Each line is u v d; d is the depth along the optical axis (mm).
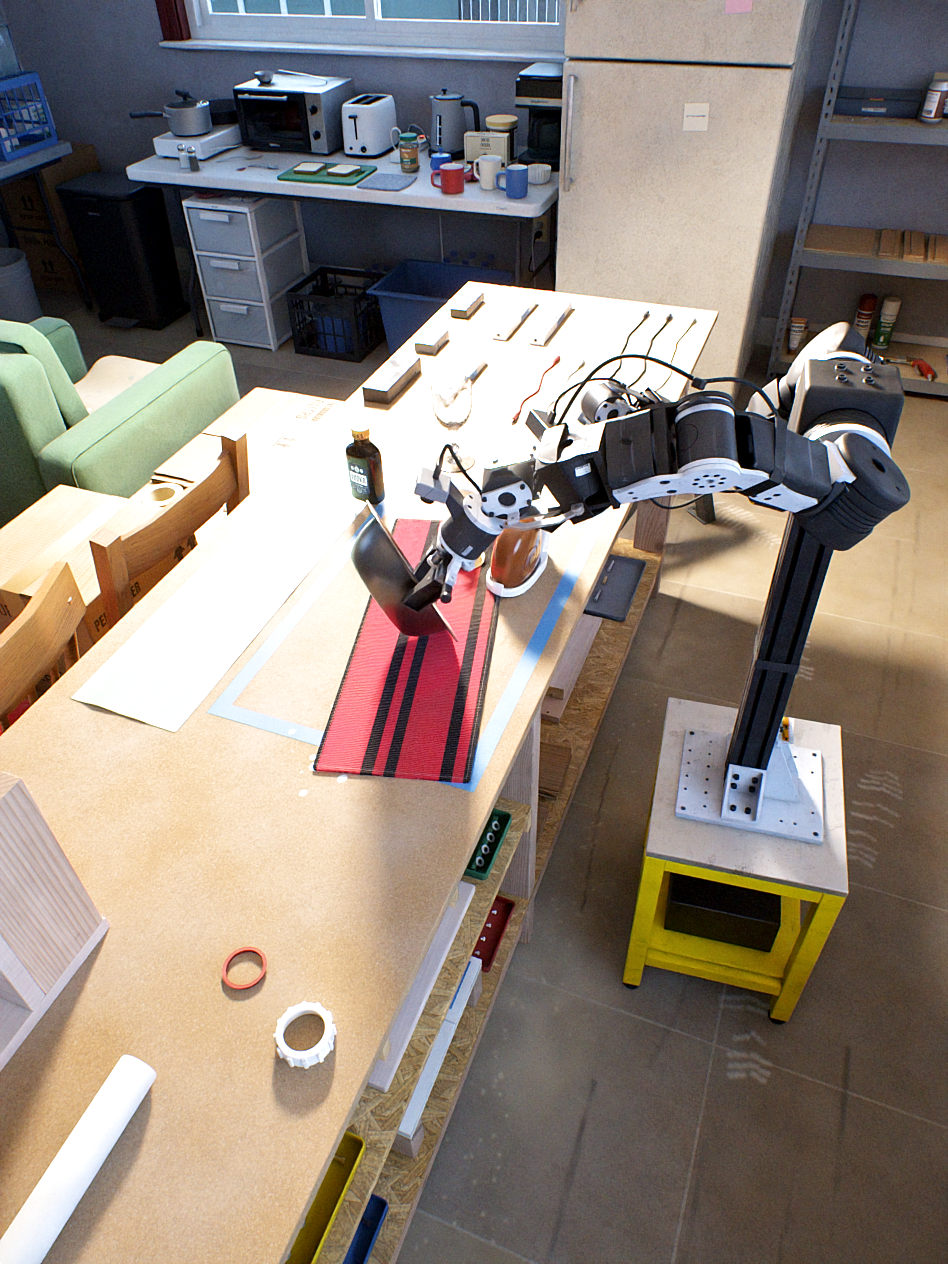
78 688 1239
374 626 1312
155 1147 798
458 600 1351
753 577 2742
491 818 1519
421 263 3911
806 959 1548
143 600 1380
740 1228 1470
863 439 977
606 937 1864
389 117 3701
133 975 921
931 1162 1534
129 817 1071
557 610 1333
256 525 1517
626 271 3182
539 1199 1510
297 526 1514
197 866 1017
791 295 3459
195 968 924
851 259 3304
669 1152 1558
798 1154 1549
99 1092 804
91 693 1228
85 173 4536
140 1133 807
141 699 1217
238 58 4036
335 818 1061
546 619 1318
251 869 1012
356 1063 848
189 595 1381
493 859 1442
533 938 1867
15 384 2168
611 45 2759
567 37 2790
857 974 1788
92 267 4169
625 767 2201
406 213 4206
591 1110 1613
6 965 825
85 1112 793
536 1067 1672
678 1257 1443
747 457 957
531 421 1330
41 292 4698
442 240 4224
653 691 2392
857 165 3415
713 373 3301
